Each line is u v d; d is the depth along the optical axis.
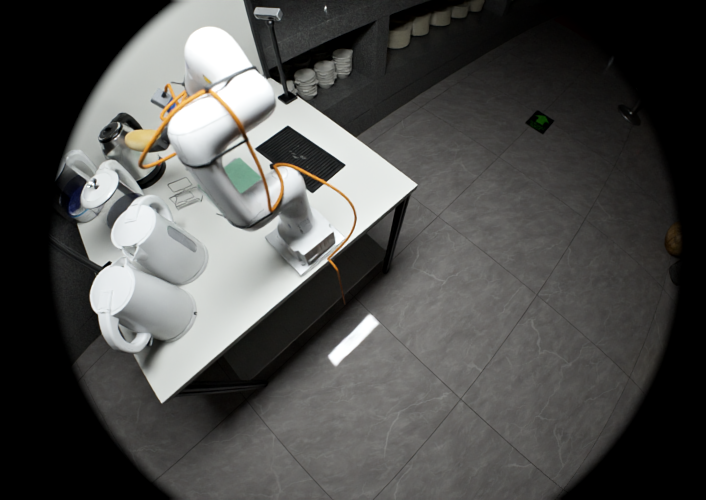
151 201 0.638
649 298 1.629
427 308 1.596
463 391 1.409
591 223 1.870
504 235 1.810
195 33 0.337
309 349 1.489
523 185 1.994
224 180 0.422
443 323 1.561
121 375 1.382
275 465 1.244
